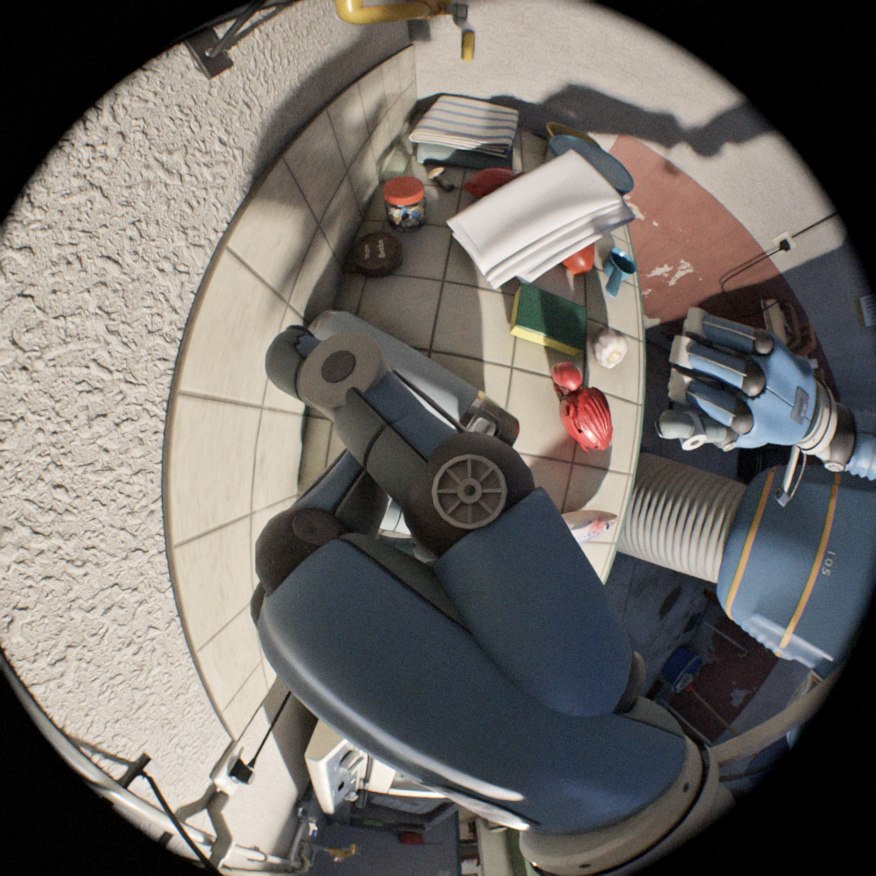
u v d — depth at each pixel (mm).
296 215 186
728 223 247
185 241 97
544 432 342
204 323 137
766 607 186
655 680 1240
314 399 79
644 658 1235
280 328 236
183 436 141
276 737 256
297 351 89
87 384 63
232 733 142
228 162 87
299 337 94
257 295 184
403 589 52
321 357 83
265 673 252
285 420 290
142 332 94
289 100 82
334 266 307
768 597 192
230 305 157
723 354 135
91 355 62
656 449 1197
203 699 132
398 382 83
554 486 343
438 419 79
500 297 337
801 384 74
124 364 87
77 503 61
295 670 51
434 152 298
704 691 749
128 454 101
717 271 452
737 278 402
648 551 717
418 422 75
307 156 149
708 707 552
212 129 52
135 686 63
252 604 71
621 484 341
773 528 243
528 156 323
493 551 54
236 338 176
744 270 345
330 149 172
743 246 269
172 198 67
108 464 85
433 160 313
